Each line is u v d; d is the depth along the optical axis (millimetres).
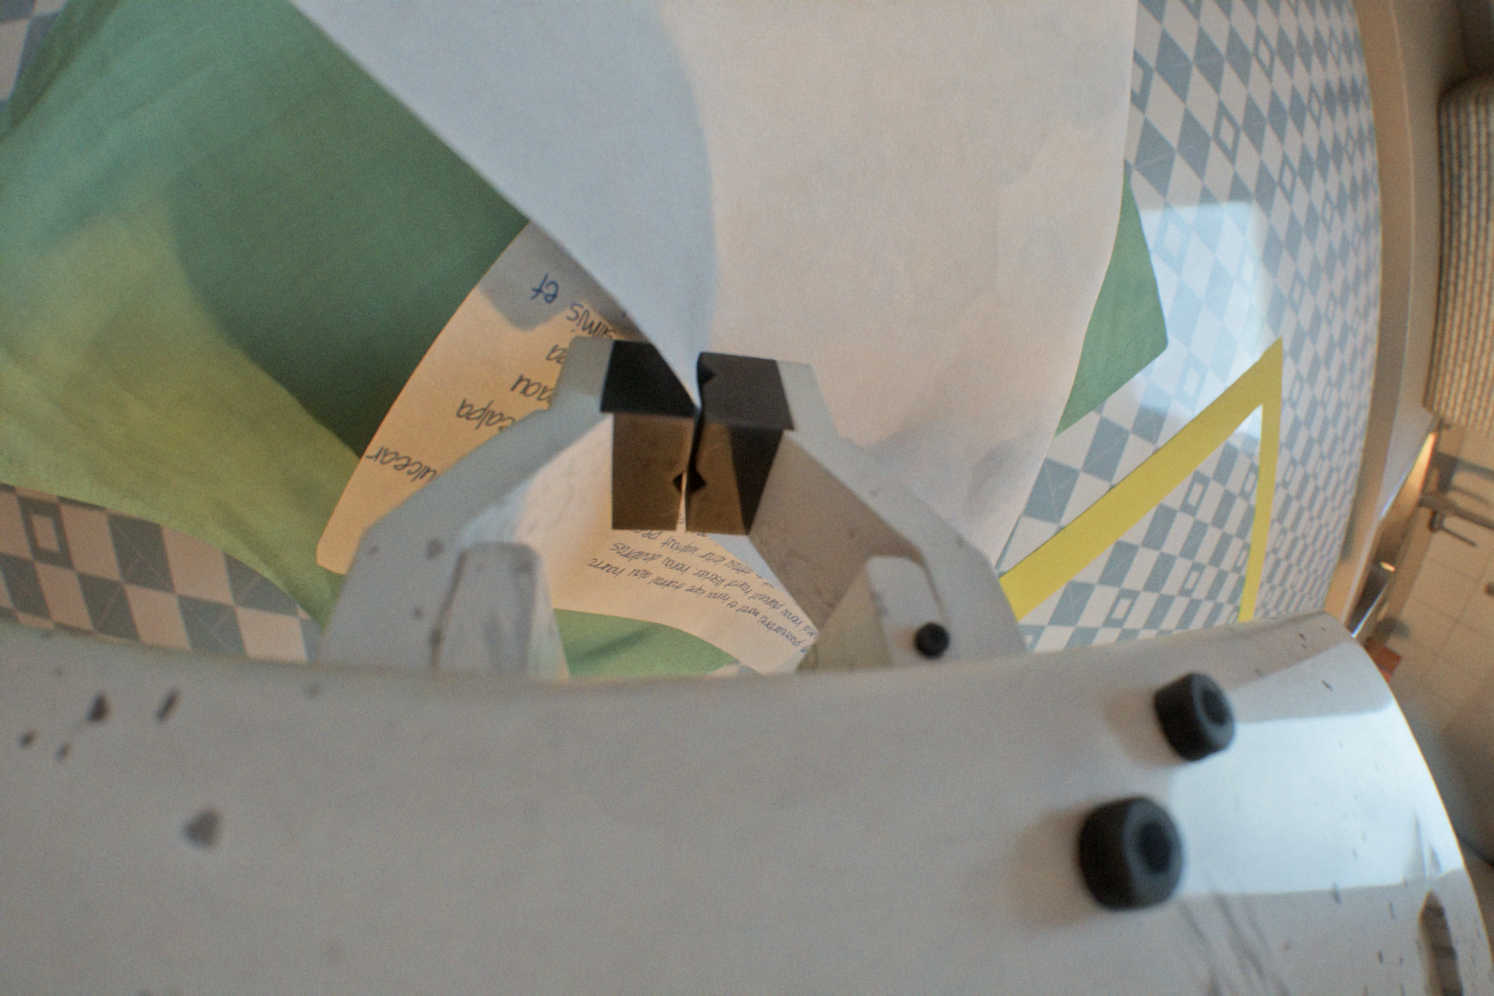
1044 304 92
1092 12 55
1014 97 64
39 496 57
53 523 62
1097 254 88
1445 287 311
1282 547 322
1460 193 232
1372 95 204
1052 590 215
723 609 150
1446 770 752
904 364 90
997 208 77
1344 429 303
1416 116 192
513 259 51
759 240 65
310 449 65
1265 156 158
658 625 151
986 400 103
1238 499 256
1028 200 77
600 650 149
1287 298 204
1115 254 153
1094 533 210
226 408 54
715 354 56
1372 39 168
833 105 58
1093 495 200
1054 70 62
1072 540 206
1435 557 684
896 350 87
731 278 66
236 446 60
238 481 69
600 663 152
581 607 110
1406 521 652
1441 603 695
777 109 56
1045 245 84
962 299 86
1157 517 226
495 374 59
